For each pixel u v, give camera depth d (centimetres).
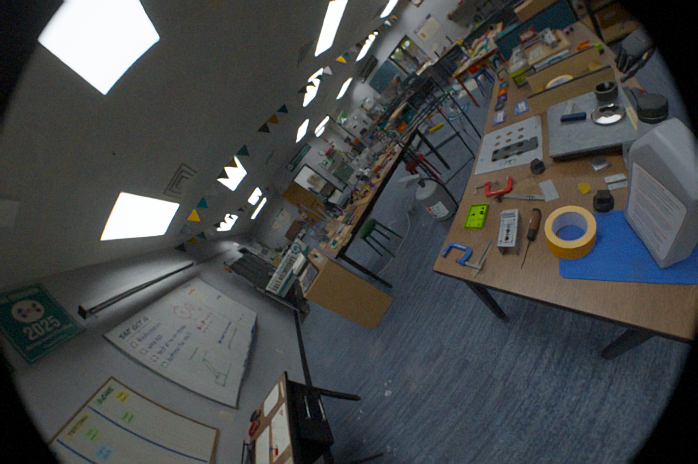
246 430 82.3
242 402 104.4
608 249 15.2
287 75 240.7
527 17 43.1
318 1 133.2
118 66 39.3
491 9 167.0
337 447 96.3
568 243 21.2
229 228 537.6
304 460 60.9
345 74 503.0
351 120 779.8
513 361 58.4
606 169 17.9
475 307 95.3
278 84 241.2
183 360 100.3
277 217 985.7
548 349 47.2
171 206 188.5
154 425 43.7
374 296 160.6
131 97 61.6
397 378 108.5
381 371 123.7
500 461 31.7
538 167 35.7
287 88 277.8
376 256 242.3
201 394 85.6
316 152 735.5
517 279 31.9
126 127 71.8
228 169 297.9
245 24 98.0
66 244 52.7
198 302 182.3
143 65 54.2
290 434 57.1
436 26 295.1
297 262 199.0
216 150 221.5
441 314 114.4
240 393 111.8
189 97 113.6
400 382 104.3
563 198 27.7
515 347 61.6
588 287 17.0
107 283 89.1
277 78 224.2
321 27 190.2
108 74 36.8
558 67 30.2
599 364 24.9
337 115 921.7
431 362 97.1
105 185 76.5
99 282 81.5
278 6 104.5
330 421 121.9
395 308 157.5
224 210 407.5
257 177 506.0
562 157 28.9
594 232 16.8
